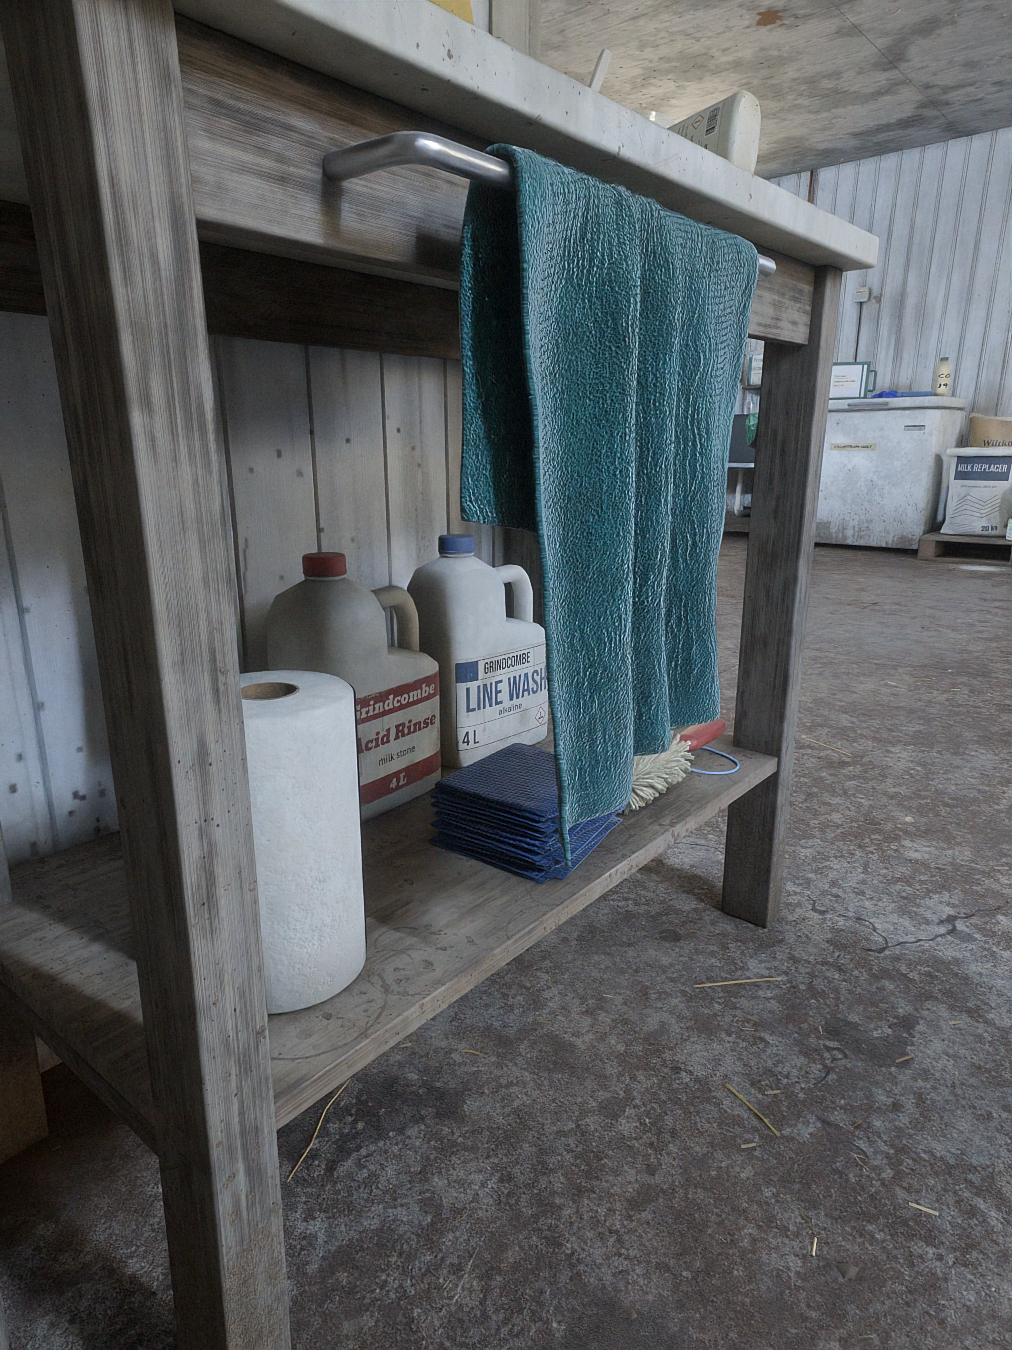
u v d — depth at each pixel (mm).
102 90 366
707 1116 868
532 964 1111
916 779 1713
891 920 1216
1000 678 2423
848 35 3649
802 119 4569
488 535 1340
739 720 1151
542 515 533
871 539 5025
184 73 405
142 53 375
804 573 1073
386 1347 655
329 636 858
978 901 1268
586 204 528
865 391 5090
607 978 1083
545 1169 806
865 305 5386
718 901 1262
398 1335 663
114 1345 661
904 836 1470
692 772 1075
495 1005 1032
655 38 3639
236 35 420
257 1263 549
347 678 878
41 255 415
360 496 1129
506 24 1182
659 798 997
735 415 5506
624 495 585
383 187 500
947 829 1497
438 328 1105
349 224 486
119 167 375
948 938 1175
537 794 836
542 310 526
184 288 405
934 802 1606
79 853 871
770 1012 1022
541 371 538
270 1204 549
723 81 4077
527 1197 777
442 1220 755
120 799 489
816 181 5425
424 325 1086
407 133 434
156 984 508
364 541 1148
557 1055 950
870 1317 680
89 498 437
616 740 645
